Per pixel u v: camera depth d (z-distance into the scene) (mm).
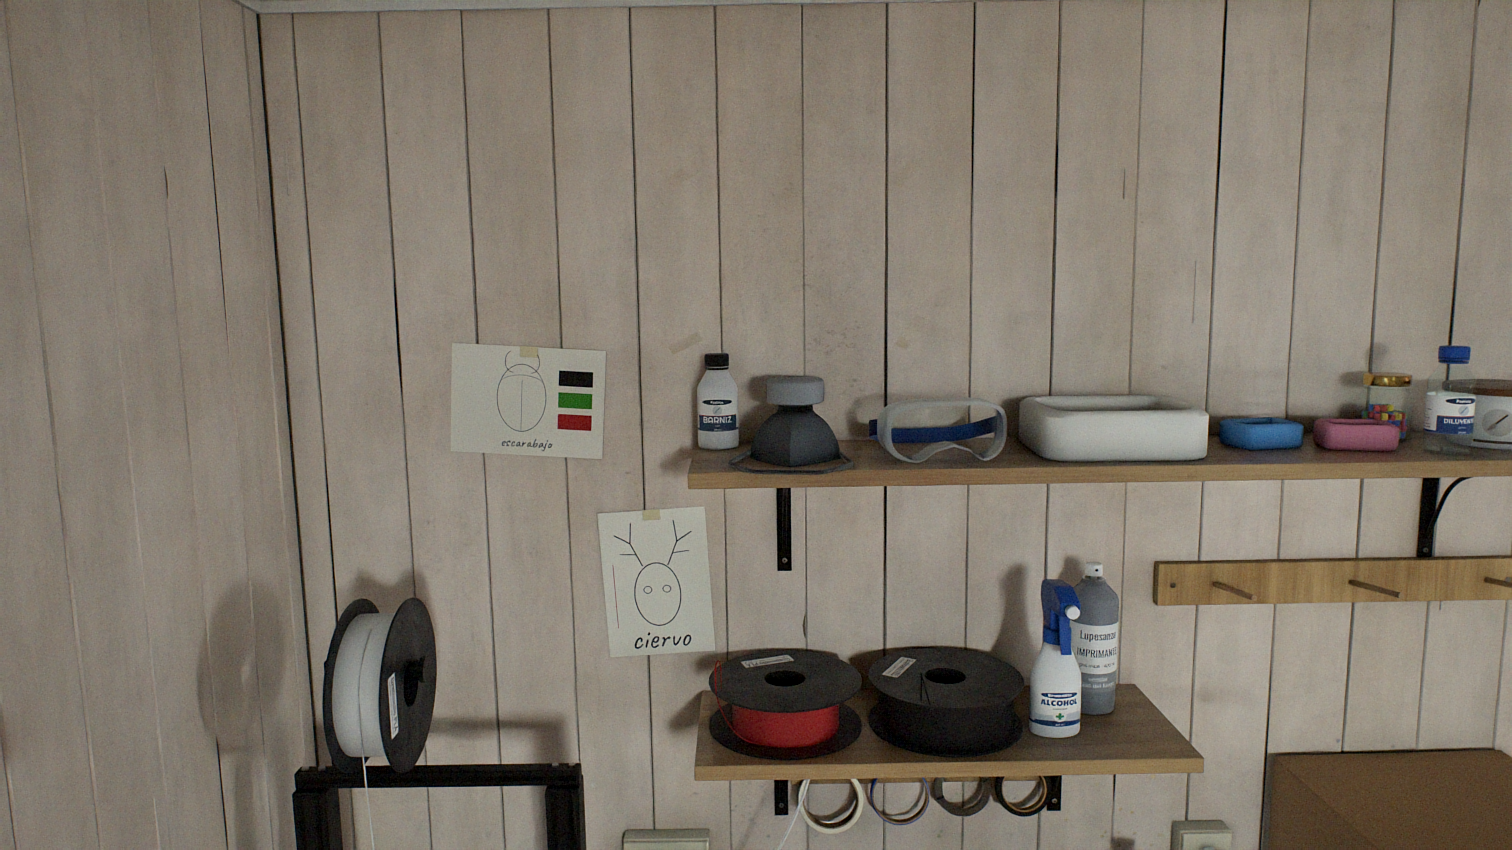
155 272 1104
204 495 1197
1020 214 1384
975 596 1460
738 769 1252
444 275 1394
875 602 1461
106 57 1024
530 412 1419
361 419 1423
